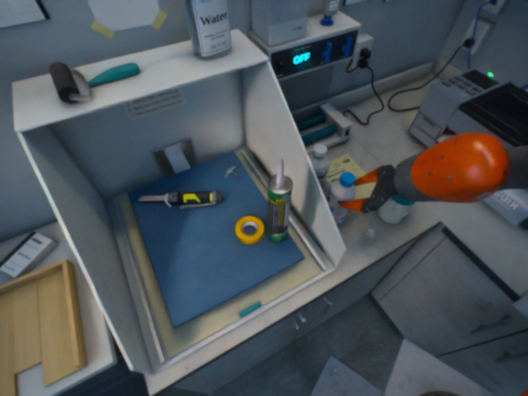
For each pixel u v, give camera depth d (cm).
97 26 64.0
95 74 62.2
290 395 136.7
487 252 84.7
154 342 67.5
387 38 112.9
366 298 164.6
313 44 81.4
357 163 105.4
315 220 78.9
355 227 89.3
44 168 55.4
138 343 63.9
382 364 144.9
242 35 73.6
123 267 79.0
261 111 82.3
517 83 115.7
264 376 141.2
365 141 112.4
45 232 91.1
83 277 82.6
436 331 118.4
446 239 94.7
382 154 108.3
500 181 47.1
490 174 46.6
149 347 68.1
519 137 82.1
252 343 90.0
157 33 71.2
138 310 73.1
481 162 46.9
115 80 60.5
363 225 89.8
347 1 91.4
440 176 52.2
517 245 86.2
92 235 65.6
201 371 81.8
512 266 82.2
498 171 46.4
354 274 80.4
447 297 104.9
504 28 112.5
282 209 62.1
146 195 82.6
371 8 98.6
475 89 95.4
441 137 100.0
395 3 102.3
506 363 92.5
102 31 65.1
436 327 117.4
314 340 151.2
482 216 92.3
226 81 84.8
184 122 87.6
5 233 89.7
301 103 114.8
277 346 125.2
